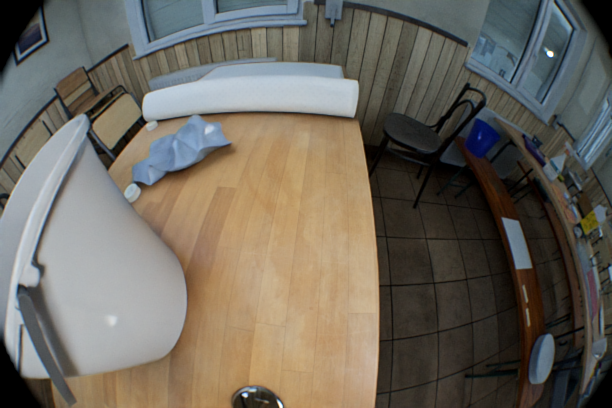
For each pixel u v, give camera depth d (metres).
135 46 0.657
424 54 0.803
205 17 0.697
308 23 0.751
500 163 1.263
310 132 0.445
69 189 0.052
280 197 0.332
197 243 0.271
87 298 0.055
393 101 1.132
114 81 0.818
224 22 0.757
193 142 0.379
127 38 0.564
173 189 0.328
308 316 0.227
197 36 0.731
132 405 0.088
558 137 0.799
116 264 0.094
